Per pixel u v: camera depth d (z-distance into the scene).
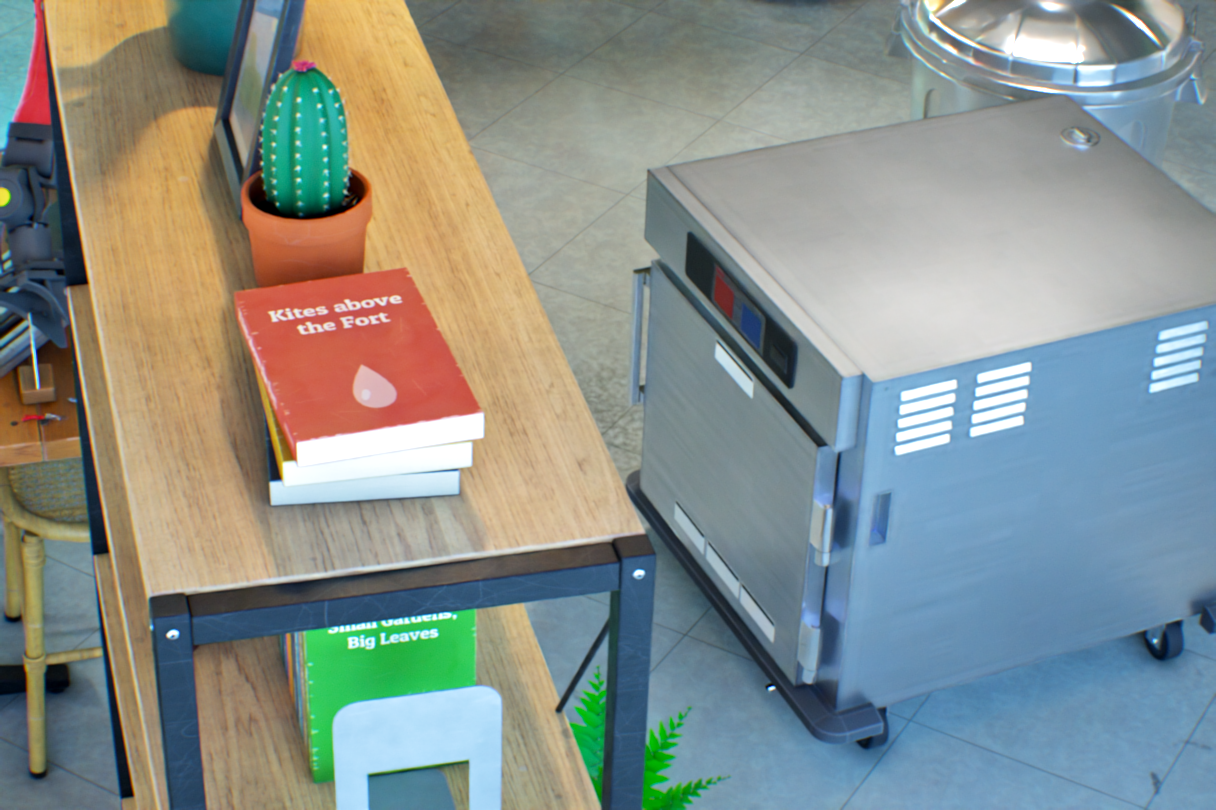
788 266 3.780
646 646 1.809
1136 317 3.700
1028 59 4.429
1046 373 3.668
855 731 3.852
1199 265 3.830
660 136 5.618
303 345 1.842
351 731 1.890
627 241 5.243
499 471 1.837
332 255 1.984
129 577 2.250
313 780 2.045
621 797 1.886
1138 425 3.811
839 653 3.817
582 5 6.152
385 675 1.996
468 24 6.047
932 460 3.666
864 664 3.840
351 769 1.911
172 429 1.865
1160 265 3.825
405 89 2.315
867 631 3.803
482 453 1.854
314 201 1.972
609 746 1.865
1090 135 4.148
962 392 3.617
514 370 1.944
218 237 2.091
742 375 3.839
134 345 1.955
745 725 4.035
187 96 2.293
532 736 2.099
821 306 3.692
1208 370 3.812
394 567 1.746
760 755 3.978
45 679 4.007
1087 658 4.195
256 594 1.717
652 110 5.717
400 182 2.174
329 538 1.765
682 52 5.961
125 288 2.022
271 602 1.710
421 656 1.995
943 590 3.825
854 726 3.856
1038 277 3.781
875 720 3.869
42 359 3.467
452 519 1.788
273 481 1.781
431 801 2.028
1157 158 4.645
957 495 3.726
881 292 3.730
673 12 6.137
